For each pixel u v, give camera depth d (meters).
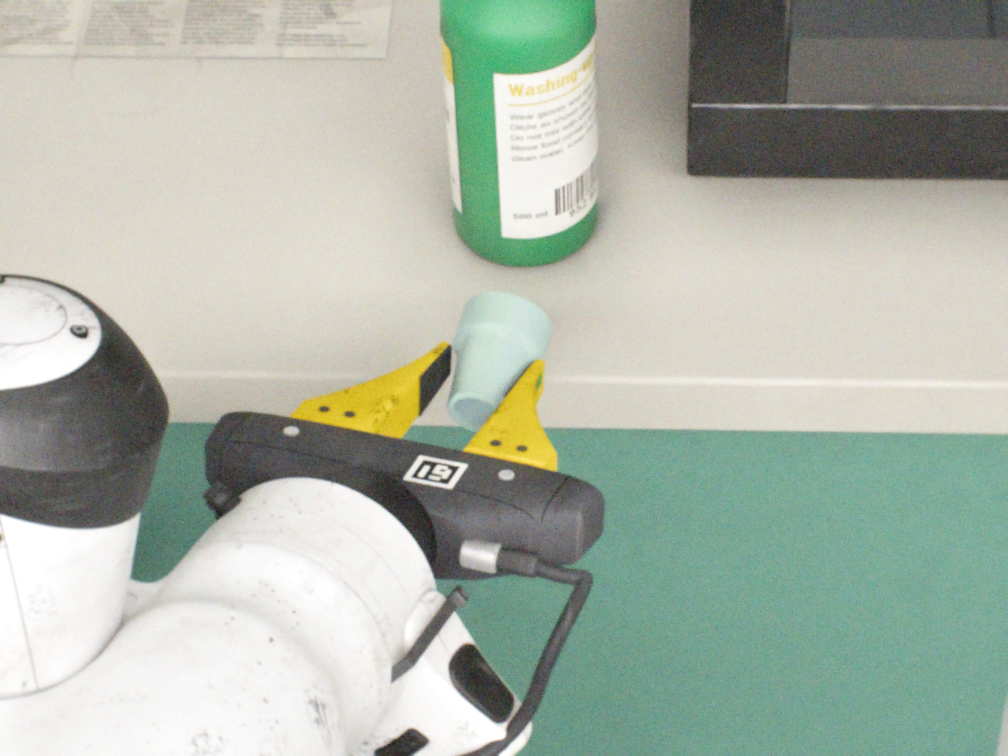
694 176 1.344
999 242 1.309
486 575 1.029
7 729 0.875
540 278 1.303
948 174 1.313
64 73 1.406
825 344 1.270
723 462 1.332
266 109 1.384
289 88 1.394
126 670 0.878
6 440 0.842
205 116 1.382
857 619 1.422
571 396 1.270
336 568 0.940
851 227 1.318
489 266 1.309
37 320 0.867
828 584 1.401
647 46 1.405
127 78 1.402
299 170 1.355
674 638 1.442
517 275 1.305
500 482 1.038
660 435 1.320
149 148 1.369
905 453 1.321
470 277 1.305
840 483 1.340
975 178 1.315
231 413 1.084
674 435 1.319
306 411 1.086
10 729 0.875
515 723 0.980
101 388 0.861
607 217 1.328
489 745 0.977
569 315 1.287
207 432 1.333
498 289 1.299
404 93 1.389
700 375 1.260
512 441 1.071
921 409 1.266
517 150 1.245
